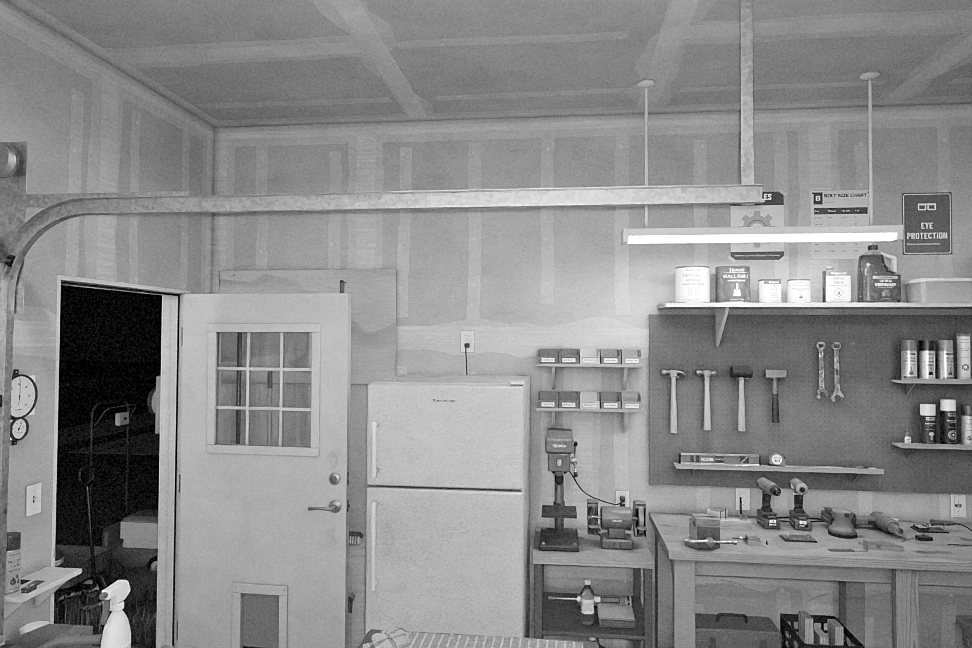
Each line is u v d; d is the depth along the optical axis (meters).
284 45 2.755
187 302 3.523
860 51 2.785
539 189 2.069
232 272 3.801
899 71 2.992
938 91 3.232
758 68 2.967
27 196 2.296
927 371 3.290
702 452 3.480
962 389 3.346
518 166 3.650
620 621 3.131
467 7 2.429
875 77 3.023
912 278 3.407
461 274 3.670
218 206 2.208
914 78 3.072
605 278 3.581
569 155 3.620
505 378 3.309
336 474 3.371
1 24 2.380
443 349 3.670
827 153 3.469
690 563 2.915
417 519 2.915
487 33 2.637
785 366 3.444
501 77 3.085
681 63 2.917
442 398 2.916
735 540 2.797
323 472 3.389
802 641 2.976
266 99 3.388
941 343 3.297
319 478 3.391
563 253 3.610
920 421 3.317
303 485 3.403
